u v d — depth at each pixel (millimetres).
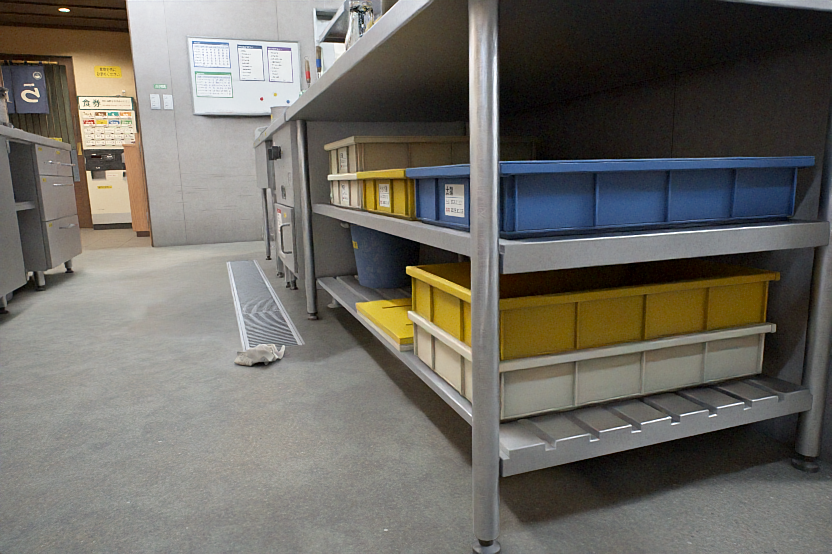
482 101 700
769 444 1127
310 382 1539
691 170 876
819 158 1020
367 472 1059
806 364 1002
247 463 1105
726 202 910
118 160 6978
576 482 1007
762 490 967
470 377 940
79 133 7080
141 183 4984
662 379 969
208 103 4902
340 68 1232
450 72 1226
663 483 996
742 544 829
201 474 1068
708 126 1240
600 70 1248
